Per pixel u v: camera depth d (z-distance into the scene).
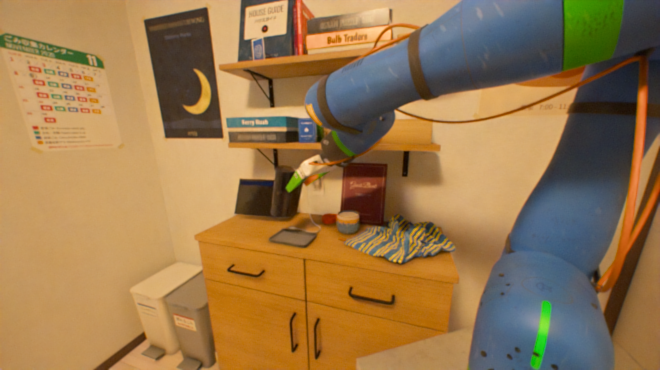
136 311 1.272
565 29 0.204
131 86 1.179
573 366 0.234
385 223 0.964
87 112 1.023
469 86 0.289
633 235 0.306
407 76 0.314
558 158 0.370
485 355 0.306
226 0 0.979
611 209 0.333
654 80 0.283
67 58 0.953
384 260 0.685
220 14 1.001
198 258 1.413
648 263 0.722
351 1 0.842
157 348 1.231
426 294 0.646
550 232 0.368
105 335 1.142
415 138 0.731
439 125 0.854
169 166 1.302
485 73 0.262
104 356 1.144
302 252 0.734
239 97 1.069
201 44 1.061
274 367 0.908
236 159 1.157
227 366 0.997
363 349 0.757
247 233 0.874
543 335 0.245
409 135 0.735
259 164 1.124
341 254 0.720
